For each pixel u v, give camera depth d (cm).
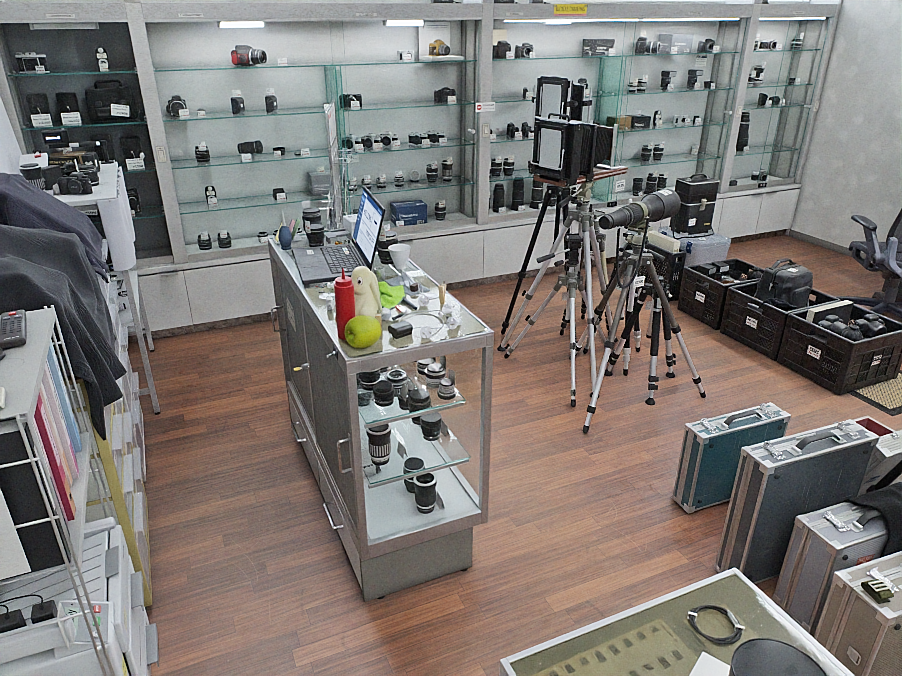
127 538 206.1
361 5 370.9
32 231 210.5
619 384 352.7
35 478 119.0
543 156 313.0
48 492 121.8
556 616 217.7
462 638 210.1
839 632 185.9
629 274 306.3
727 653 98.5
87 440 164.9
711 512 262.6
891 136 488.8
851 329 334.0
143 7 331.2
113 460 194.7
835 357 341.8
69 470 149.3
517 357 380.5
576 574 233.9
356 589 228.0
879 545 202.6
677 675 95.3
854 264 518.3
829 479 218.1
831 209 542.9
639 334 377.5
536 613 218.8
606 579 231.8
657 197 301.2
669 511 263.2
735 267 444.2
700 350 387.8
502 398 340.2
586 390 347.2
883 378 351.2
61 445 146.2
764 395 342.3
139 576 173.5
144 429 315.7
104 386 179.2
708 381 355.4
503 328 405.1
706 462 252.1
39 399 128.7
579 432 312.6
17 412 113.1
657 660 97.5
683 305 435.4
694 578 232.1
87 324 184.1
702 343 395.9
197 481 280.7
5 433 113.8
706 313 420.7
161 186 367.4
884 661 180.0
